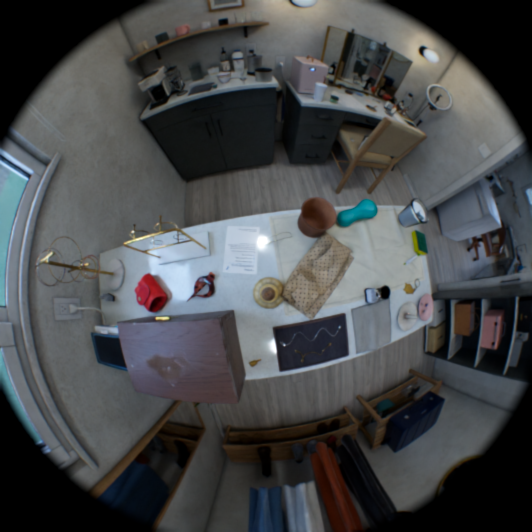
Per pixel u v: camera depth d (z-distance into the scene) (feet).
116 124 1.340
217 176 4.783
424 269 1.408
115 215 1.798
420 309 1.329
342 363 3.921
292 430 3.252
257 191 4.672
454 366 2.551
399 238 1.452
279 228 1.479
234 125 2.923
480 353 1.346
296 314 1.369
